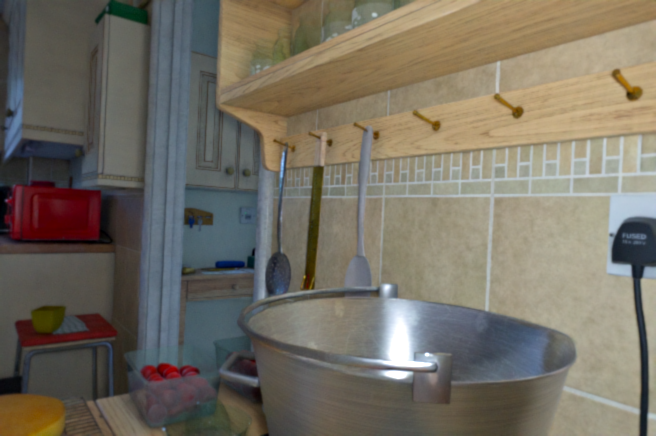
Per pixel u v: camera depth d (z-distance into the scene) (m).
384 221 0.765
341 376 0.331
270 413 0.406
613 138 0.493
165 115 1.800
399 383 0.316
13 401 0.666
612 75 0.477
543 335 0.492
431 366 0.302
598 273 0.500
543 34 0.511
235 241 2.466
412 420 0.322
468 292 0.630
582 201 0.516
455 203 0.653
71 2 2.050
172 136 1.808
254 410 0.792
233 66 0.929
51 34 2.006
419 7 0.501
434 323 0.606
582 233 0.515
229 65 0.923
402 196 0.736
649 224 0.436
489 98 0.592
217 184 2.137
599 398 0.496
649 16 0.456
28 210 2.088
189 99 2.042
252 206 2.523
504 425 0.333
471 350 0.571
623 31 0.489
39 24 1.978
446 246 0.662
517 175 0.580
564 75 0.537
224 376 0.442
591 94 0.493
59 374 2.089
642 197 0.461
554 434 0.532
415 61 0.616
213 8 2.348
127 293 2.022
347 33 0.599
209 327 2.389
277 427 0.396
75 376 2.130
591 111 0.493
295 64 0.696
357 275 0.759
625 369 0.476
